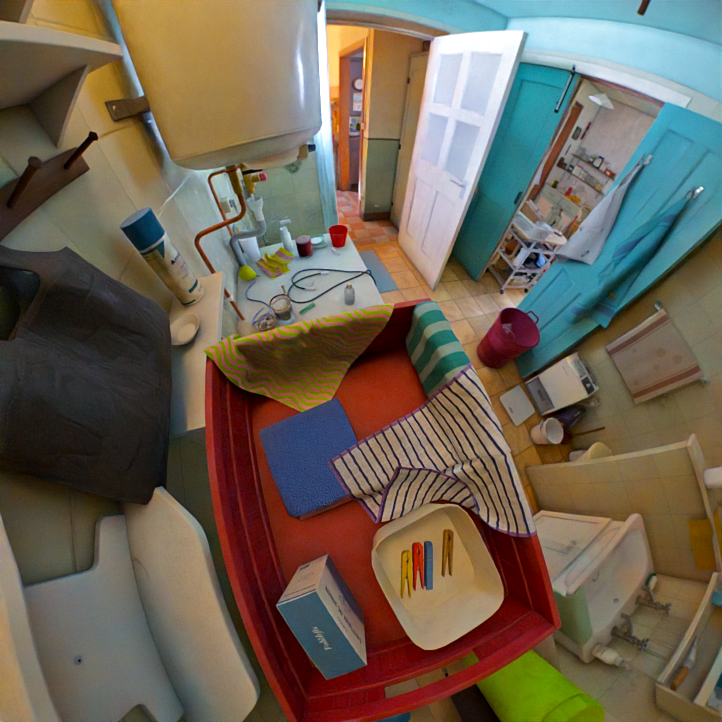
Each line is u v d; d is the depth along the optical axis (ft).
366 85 4.057
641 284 2.106
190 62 0.405
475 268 7.060
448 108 3.057
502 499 0.711
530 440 4.847
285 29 0.449
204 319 1.172
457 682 0.336
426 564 0.794
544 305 4.621
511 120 3.257
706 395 1.486
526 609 0.553
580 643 0.966
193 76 0.479
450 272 7.444
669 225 1.326
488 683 0.386
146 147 0.795
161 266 0.898
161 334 0.757
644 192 1.578
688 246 1.182
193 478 1.039
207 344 1.095
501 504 0.717
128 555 0.419
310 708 0.305
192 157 0.927
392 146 5.995
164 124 0.692
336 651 0.418
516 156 3.767
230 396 0.926
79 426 0.326
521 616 0.524
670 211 1.238
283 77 0.707
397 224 8.457
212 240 2.103
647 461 1.729
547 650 0.566
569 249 3.286
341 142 7.891
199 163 1.000
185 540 0.503
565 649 1.175
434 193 4.945
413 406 1.197
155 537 0.485
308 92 0.902
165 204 1.145
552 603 0.443
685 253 1.263
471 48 1.684
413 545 0.854
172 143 0.824
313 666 0.530
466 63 1.994
